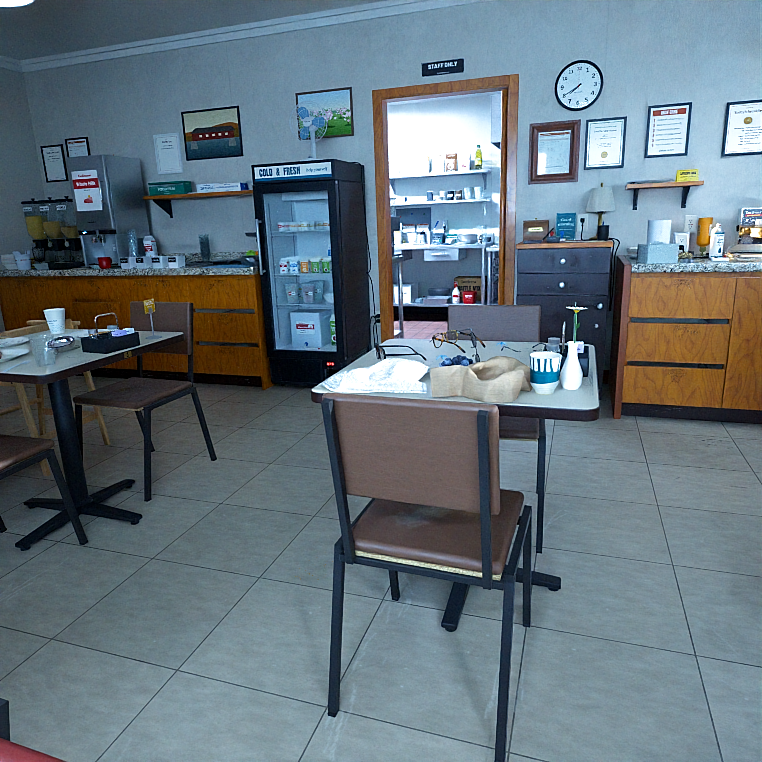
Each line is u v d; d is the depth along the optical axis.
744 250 3.749
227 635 1.774
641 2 3.589
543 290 3.776
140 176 4.891
